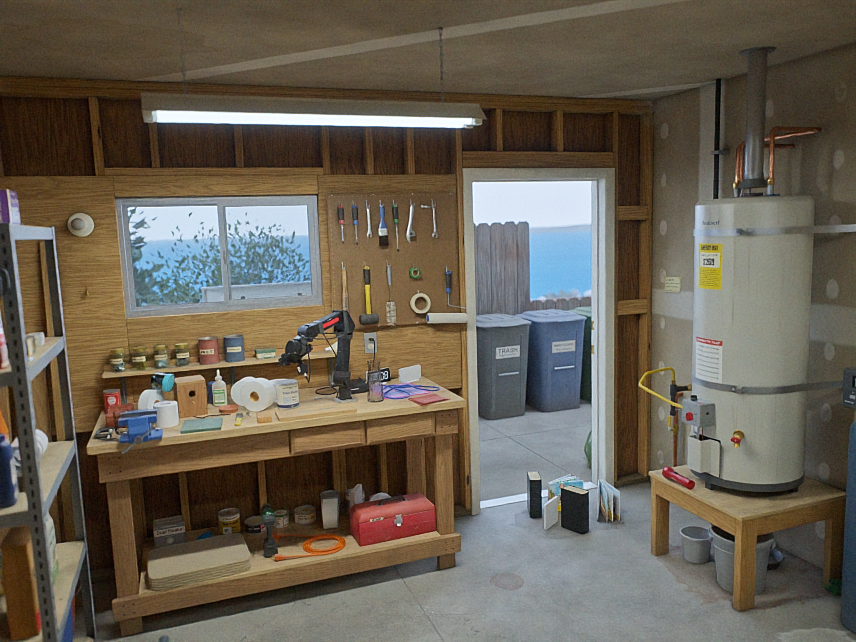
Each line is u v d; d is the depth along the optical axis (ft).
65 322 11.055
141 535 11.574
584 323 22.176
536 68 11.079
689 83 12.705
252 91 11.624
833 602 10.360
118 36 8.571
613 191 14.202
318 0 7.492
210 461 10.115
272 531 11.945
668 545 12.048
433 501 13.990
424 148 13.074
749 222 10.000
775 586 10.864
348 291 12.505
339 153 12.536
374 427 10.864
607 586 11.033
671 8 8.190
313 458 13.026
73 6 7.421
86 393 11.281
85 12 7.629
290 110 7.903
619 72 11.578
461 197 13.128
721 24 8.932
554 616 10.237
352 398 11.420
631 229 14.866
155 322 11.518
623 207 14.392
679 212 13.883
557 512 13.499
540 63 10.746
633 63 10.957
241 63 10.121
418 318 13.027
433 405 11.090
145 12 7.697
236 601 10.956
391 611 10.519
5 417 10.633
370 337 12.792
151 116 7.498
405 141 12.779
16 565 6.969
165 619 10.507
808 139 10.969
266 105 7.873
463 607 10.563
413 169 12.782
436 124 8.906
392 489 13.651
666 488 11.543
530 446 18.167
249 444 10.282
